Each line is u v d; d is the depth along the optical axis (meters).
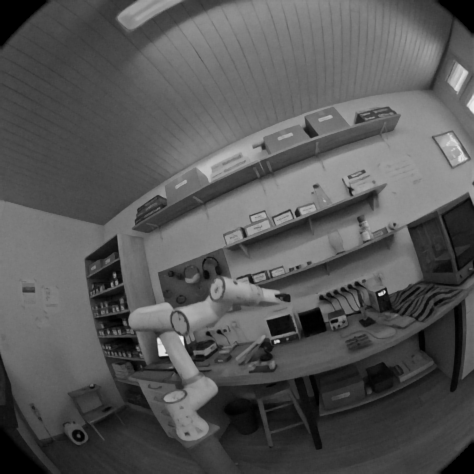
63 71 0.398
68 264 1.574
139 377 0.963
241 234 1.377
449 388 0.345
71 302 1.442
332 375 1.022
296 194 1.451
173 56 0.712
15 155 0.594
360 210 1.261
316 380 1.149
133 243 1.757
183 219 1.780
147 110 1.045
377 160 1.246
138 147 1.352
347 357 0.632
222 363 1.048
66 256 1.576
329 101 1.387
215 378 0.837
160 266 1.796
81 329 1.417
